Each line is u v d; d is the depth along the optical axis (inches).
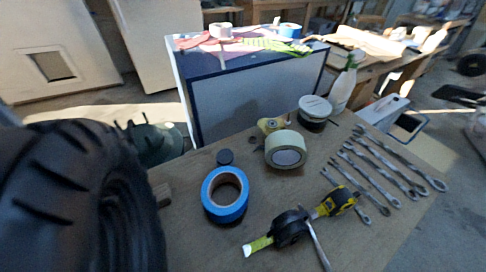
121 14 52.36
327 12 140.71
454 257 36.78
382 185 18.68
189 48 29.00
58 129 6.75
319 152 21.65
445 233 40.17
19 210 4.47
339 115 27.43
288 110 38.95
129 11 54.66
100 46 68.10
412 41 56.11
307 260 13.55
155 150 32.14
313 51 31.42
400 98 46.47
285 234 13.01
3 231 3.95
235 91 27.53
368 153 21.91
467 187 49.35
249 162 20.05
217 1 83.16
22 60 59.93
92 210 5.84
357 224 15.66
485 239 39.63
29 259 3.92
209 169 19.12
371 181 18.77
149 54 64.20
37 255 4.03
